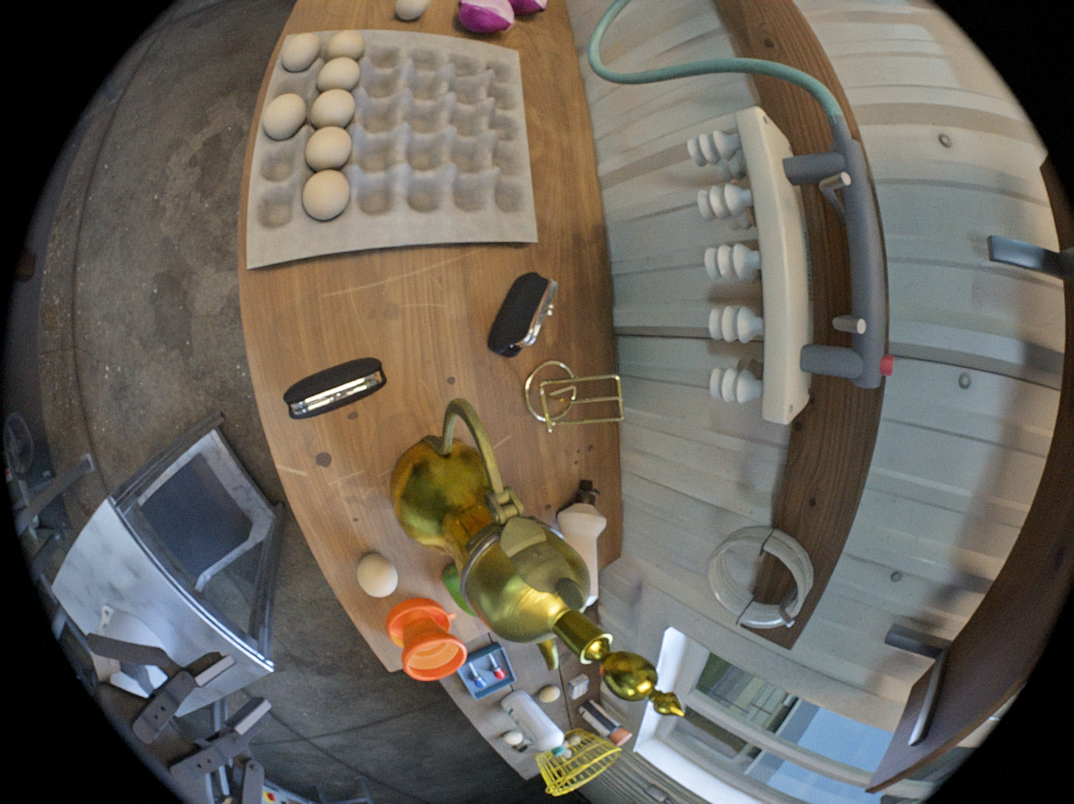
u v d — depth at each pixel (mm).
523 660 580
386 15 186
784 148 172
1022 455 77
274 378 242
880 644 198
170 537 475
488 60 265
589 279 434
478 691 517
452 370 348
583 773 1638
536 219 374
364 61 179
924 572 162
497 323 350
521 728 491
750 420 354
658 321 413
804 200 208
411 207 283
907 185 139
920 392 184
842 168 131
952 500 151
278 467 252
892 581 205
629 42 290
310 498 274
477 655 492
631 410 514
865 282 147
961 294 128
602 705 893
